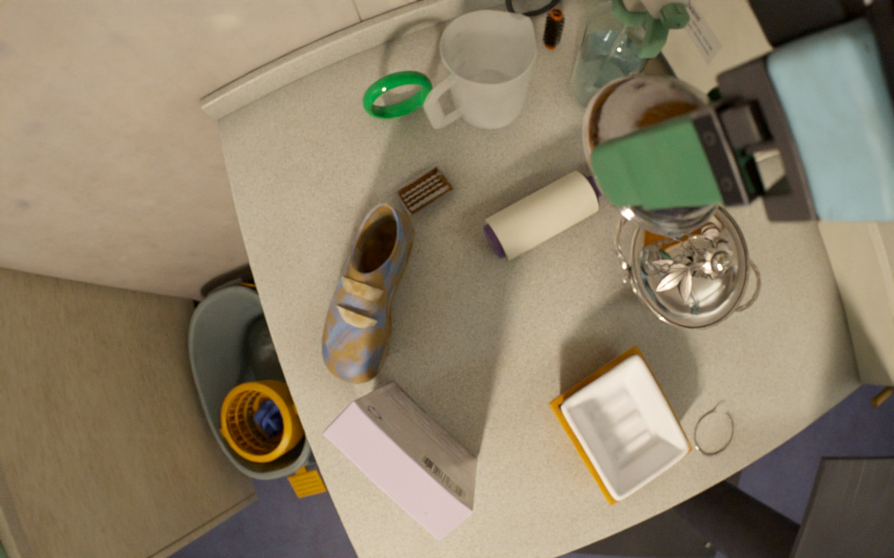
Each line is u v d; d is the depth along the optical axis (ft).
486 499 1.458
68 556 1.590
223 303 3.635
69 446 1.984
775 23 0.341
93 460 2.129
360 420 1.036
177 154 1.879
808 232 1.422
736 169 0.384
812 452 3.599
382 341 1.439
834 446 3.562
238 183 1.669
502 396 1.491
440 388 1.514
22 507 1.456
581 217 1.429
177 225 2.541
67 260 2.229
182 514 2.701
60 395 2.068
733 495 2.362
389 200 1.598
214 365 3.740
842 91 0.243
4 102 0.997
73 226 1.950
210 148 1.964
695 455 1.395
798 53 0.266
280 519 4.117
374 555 1.472
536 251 1.529
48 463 1.771
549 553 1.413
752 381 1.397
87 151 1.511
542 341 1.497
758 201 1.459
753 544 1.817
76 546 1.682
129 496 2.291
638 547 3.697
